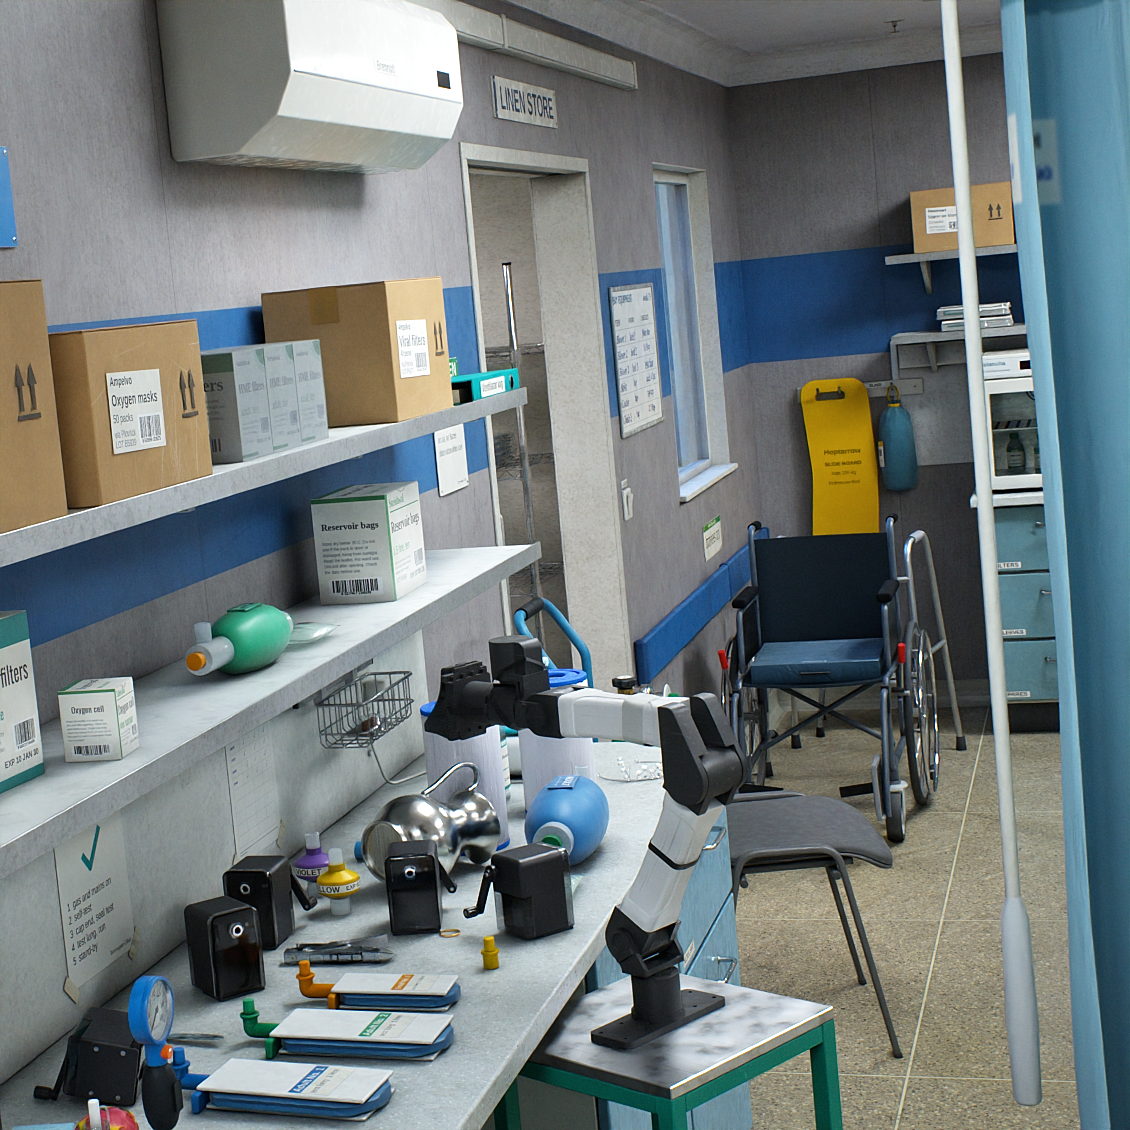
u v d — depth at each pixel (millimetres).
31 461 2234
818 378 8320
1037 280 1357
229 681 2912
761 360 8385
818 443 8297
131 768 2407
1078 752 1367
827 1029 2735
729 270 8089
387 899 3198
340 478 3857
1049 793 6843
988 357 7621
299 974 2764
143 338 2527
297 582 3622
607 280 6063
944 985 5172
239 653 2909
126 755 2478
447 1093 2401
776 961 5472
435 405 3606
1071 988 1414
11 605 2682
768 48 8056
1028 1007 1410
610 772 3873
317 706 3536
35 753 2412
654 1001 2717
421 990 2684
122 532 2995
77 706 2463
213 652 2915
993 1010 4972
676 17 6714
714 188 7883
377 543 3512
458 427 4560
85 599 2875
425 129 3858
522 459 6084
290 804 3513
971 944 5453
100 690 2455
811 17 7151
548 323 5947
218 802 3236
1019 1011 1411
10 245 2727
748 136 8299
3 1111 2482
